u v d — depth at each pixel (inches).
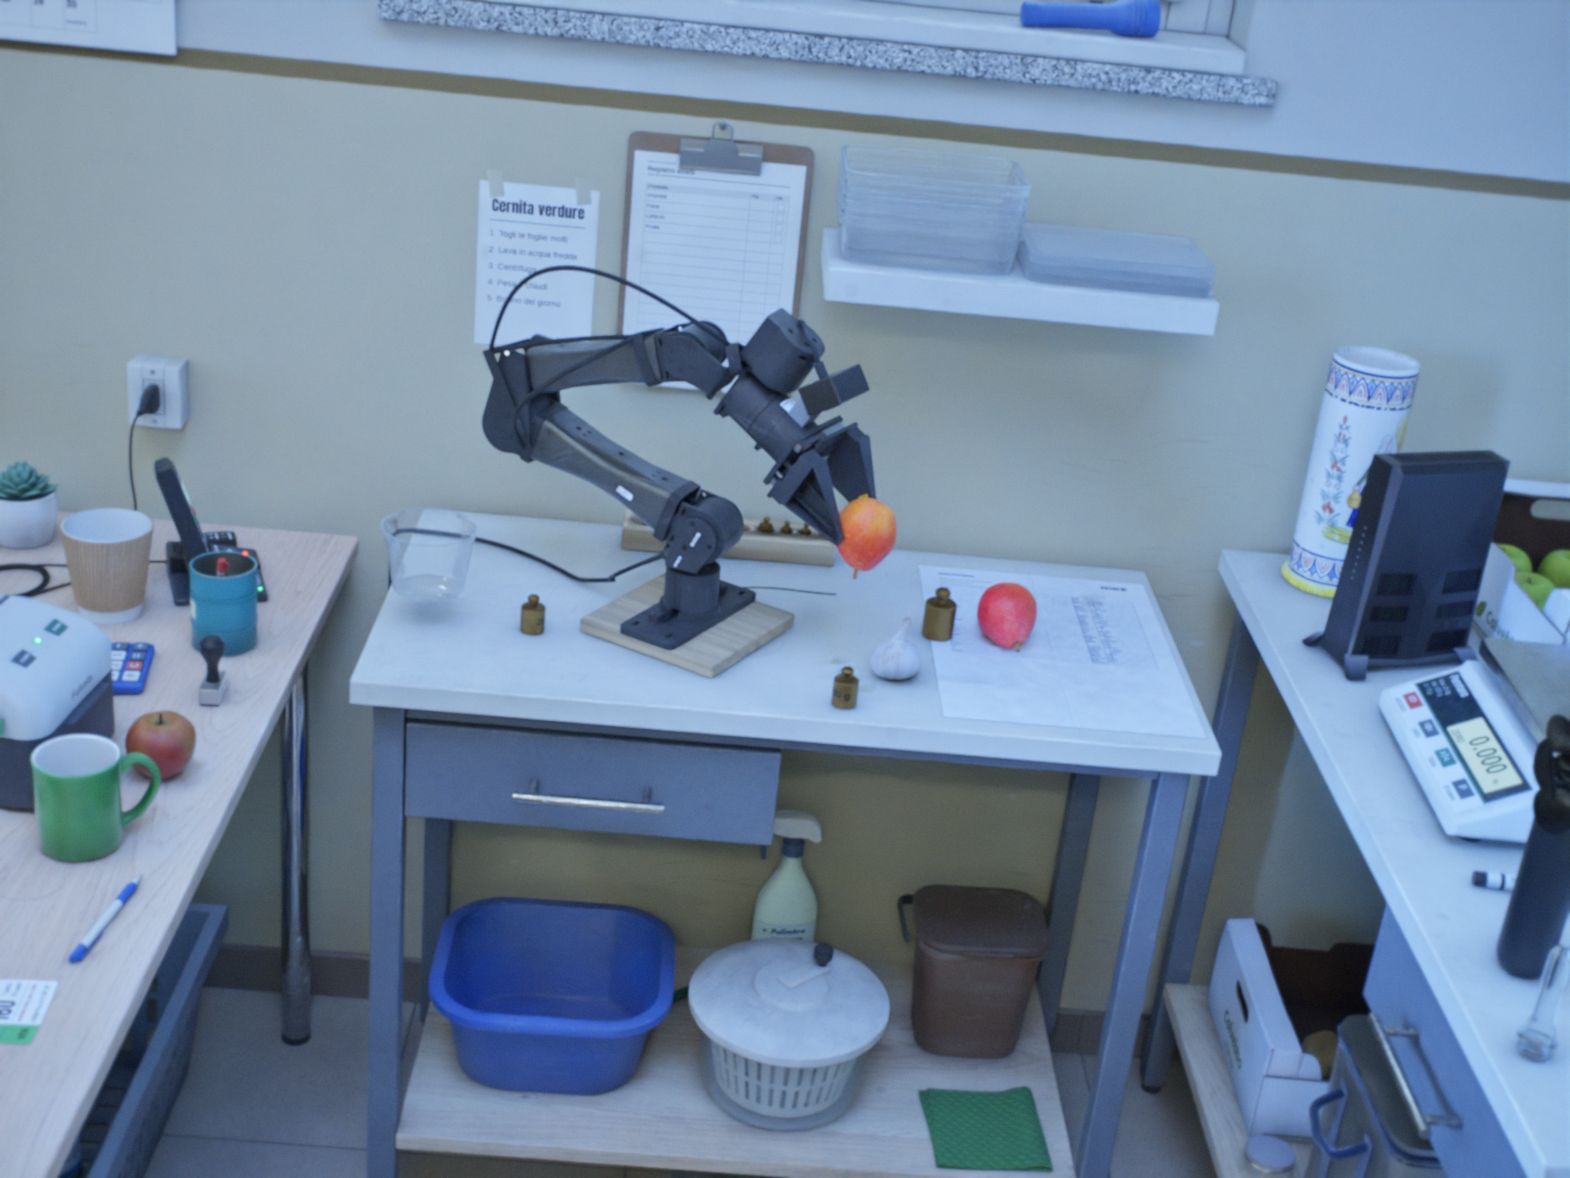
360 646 106.62
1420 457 87.90
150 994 106.52
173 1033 96.35
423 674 85.66
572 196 96.64
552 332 99.45
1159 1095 114.59
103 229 97.24
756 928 108.44
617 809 86.58
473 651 88.11
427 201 96.75
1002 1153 98.61
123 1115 90.16
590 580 94.86
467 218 97.10
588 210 96.93
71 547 88.68
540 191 96.53
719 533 88.51
